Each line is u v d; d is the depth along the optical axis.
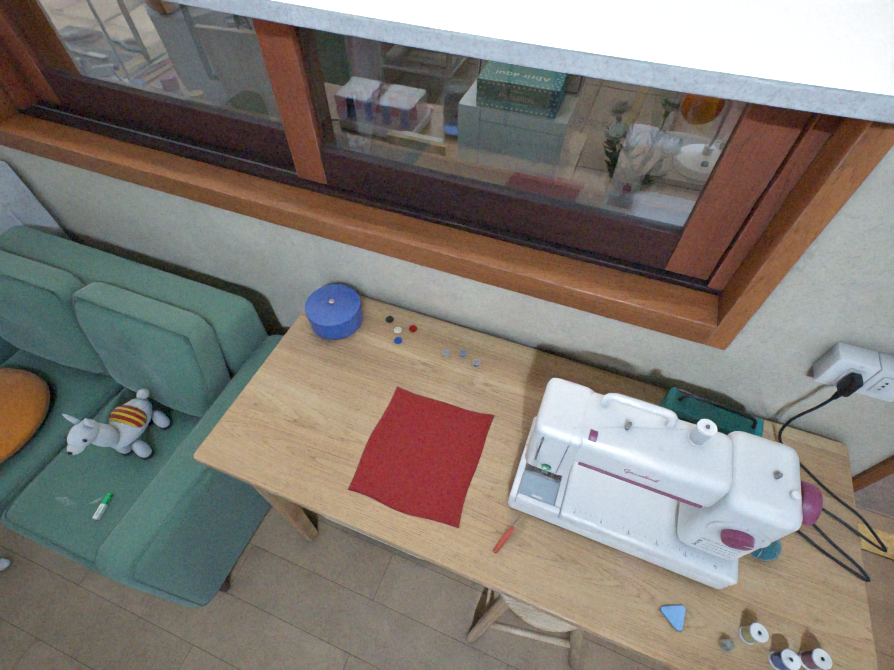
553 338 1.162
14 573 1.582
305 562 1.592
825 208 0.701
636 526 0.863
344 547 1.619
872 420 0.984
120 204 1.449
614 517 0.872
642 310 0.973
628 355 1.108
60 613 1.512
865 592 0.869
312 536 1.606
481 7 0.635
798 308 0.853
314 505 0.961
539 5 0.609
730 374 1.033
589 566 0.892
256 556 1.604
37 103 1.432
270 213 1.190
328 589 1.543
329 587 1.547
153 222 1.456
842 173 0.660
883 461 1.058
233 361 1.347
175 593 1.219
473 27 0.656
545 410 0.763
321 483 0.988
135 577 1.066
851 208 0.700
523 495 0.897
